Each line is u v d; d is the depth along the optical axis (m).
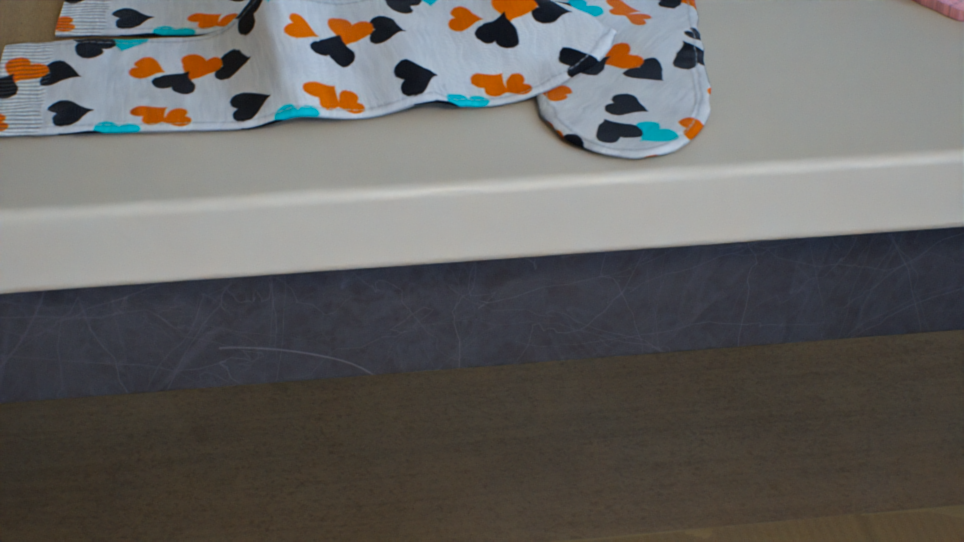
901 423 1.922
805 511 1.811
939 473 1.859
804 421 1.923
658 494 1.828
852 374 1.988
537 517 1.798
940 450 1.888
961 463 1.872
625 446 1.886
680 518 1.800
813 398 1.954
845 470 1.861
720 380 1.977
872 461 1.873
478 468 1.856
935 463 1.872
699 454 1.878
